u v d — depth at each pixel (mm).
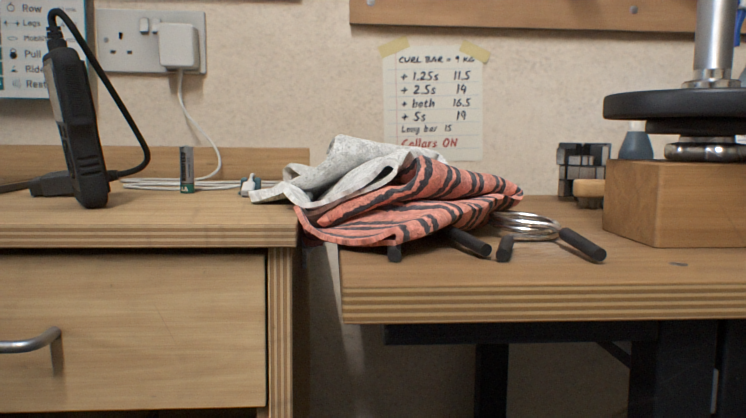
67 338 433
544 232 468
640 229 470
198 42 828
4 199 546
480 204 468
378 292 334
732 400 386
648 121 494
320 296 893
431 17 841
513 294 340
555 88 885
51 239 413
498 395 832
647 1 862
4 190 596
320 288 892
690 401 384
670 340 378
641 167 469
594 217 619
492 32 868
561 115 890
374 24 839
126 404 442
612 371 944
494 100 880
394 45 857
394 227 393
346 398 915
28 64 794
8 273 425
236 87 849
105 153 791
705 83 468
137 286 433
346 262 389
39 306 429
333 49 853
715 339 381
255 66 848
